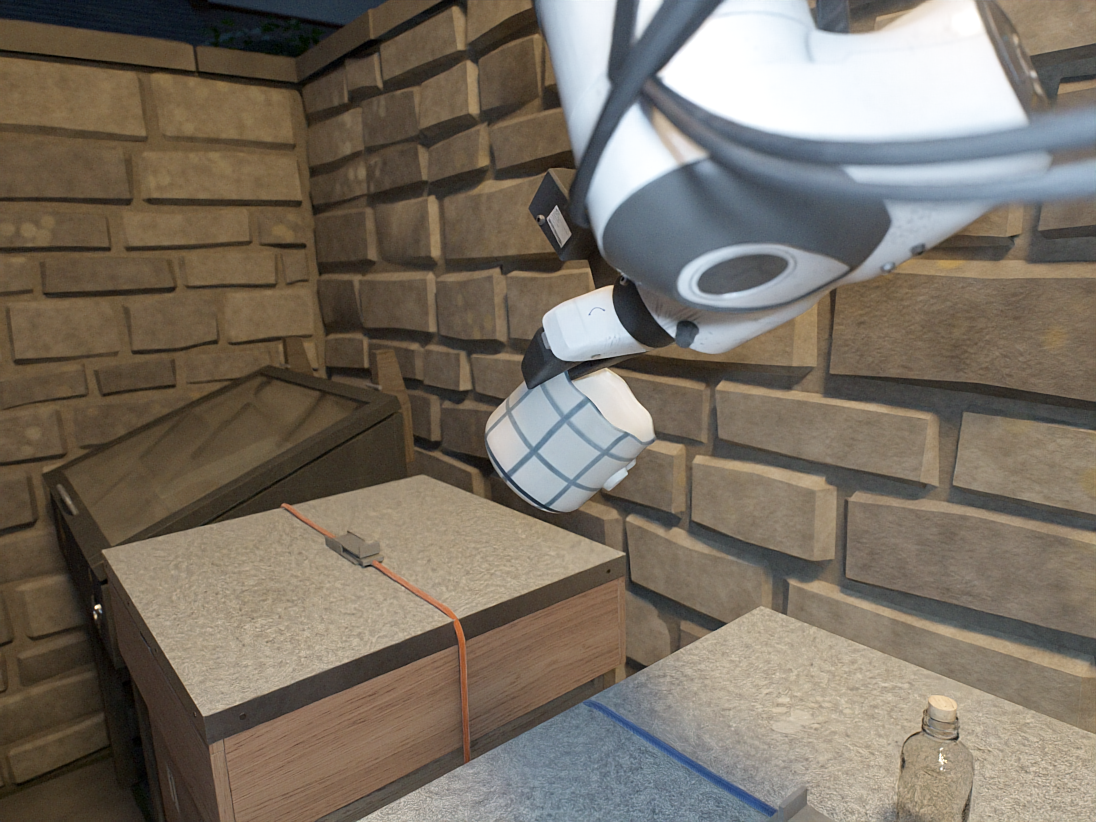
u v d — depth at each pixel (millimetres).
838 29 265
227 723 626
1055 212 704
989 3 252
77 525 1295
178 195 1845
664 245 244
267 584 868
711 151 167
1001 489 788
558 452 495
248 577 890
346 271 1985
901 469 867
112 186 1755
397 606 800
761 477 1018
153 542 1018
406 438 1541
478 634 788
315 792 689
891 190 117
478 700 802
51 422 1745
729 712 592
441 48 1454
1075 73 690
